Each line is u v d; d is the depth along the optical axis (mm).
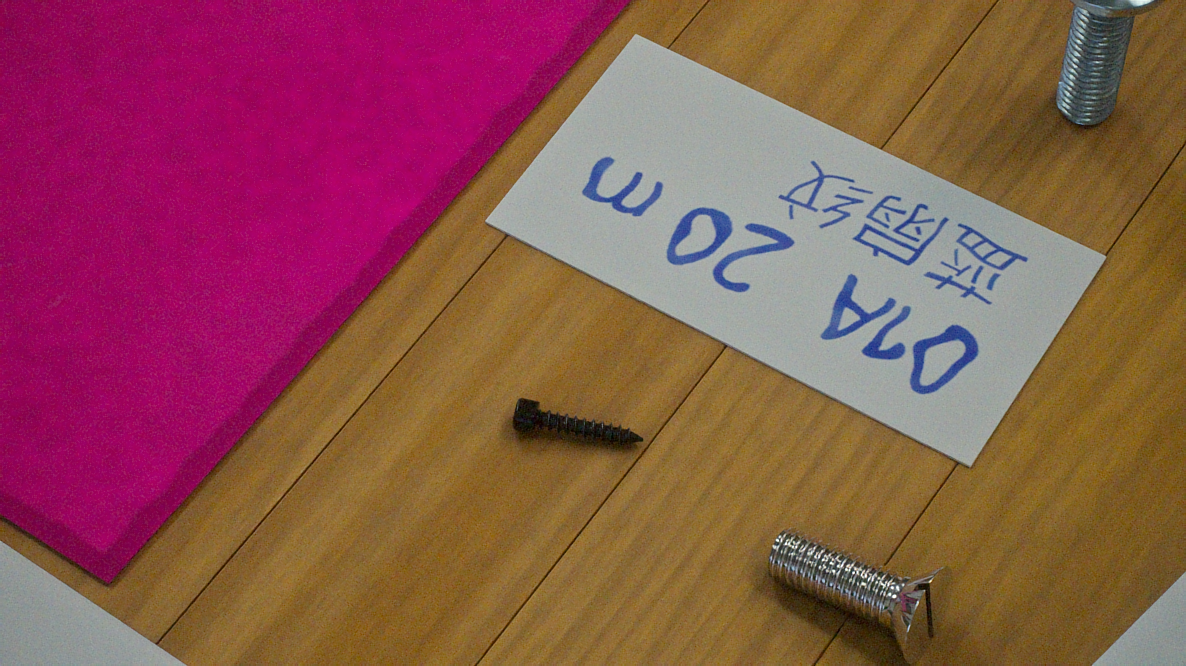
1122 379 531
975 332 536
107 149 557
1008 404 527
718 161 559
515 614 505
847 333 536
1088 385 530
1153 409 527
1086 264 545
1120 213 552
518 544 512
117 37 573
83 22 575
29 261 542
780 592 506
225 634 502
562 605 505
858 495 517
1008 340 535
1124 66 573
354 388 531
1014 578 508
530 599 506
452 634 502
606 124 565
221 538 513
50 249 544
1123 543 512
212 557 511
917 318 538
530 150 562
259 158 558
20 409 526
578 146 561
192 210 550
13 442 522
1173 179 557
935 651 500
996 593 506
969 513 515
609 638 502
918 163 559
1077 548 511
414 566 510
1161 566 509
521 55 574
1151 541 512
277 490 519
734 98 568
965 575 508
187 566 510
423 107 566
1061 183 557
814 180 556
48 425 525
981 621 503
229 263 545
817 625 503
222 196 552
